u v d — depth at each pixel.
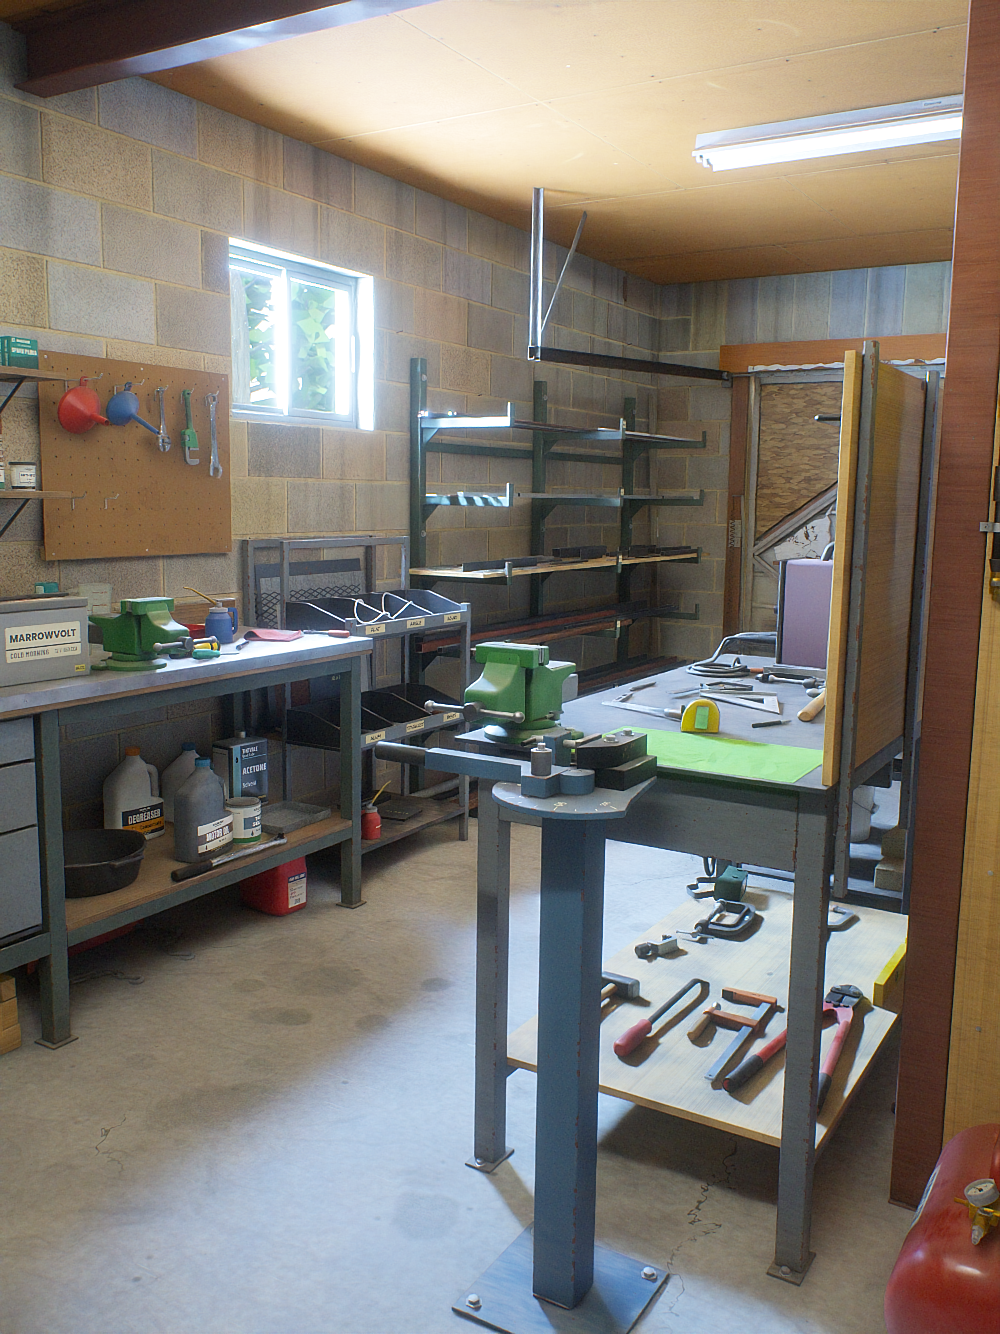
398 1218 2.220
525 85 3.595
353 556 4.669
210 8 2.881
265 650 3.466
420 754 2.027
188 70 3.509
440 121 3.959
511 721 2.235
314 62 3.429
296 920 3.757
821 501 6.628
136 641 3.039
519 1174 2.370
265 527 4.219
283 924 3.721
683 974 2.833
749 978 2.815
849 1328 1.943
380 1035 2.969
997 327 2.014
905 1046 2.242
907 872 3.397
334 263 4.424
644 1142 2.494
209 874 3.293
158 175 3.665
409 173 4.603
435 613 4.600
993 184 1.992
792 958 2.007
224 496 3.991
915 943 2.209
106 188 3.501
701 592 7.062
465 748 4.588
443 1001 3.173
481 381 5.367
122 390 3.582
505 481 5.625
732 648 6.949
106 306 3.538
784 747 2.214
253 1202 2.264
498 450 5.522
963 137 2.007
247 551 4.104
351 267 4.509
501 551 5.648
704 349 6.873
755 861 2.022
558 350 5.057
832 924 3.141
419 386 4.869
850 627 1.911
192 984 3.259
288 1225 2.194
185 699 3.154
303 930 3.672
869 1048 2.465
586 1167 1.963
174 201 3.729
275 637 3.719
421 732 4.313
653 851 4.545
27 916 2.784
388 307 4.725
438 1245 2.142
